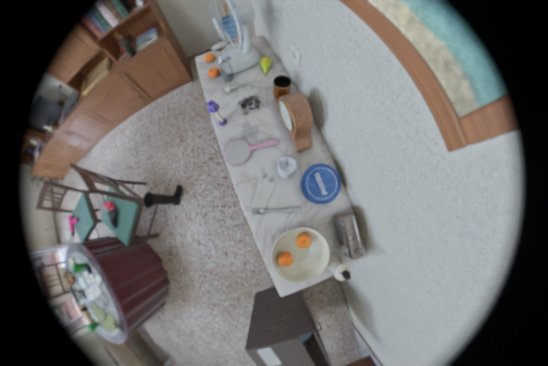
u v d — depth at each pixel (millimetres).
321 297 1404
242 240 1465
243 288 1415
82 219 1004
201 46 1544
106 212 1018
